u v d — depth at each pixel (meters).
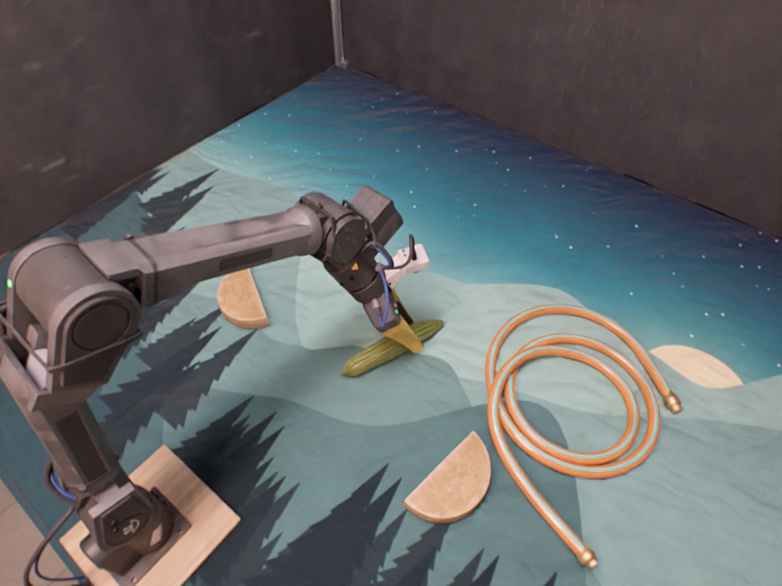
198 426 0.727
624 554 0.618
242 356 0.805
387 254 0.601
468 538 0.631
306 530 0.637
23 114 0.858
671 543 0.626
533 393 0.763
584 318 0.855
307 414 0.740
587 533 0.634
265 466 0.690
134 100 1.010
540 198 1.057
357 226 0.561
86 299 0.337
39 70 0.846
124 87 0.981
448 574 0.605
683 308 0.869
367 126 1.232
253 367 0.792
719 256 0.950
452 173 1.112
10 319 0.378
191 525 0.629
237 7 1.097
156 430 0.723
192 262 0.415
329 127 1.229
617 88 1.008
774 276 0.917
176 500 0.652
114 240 0.975
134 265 0.377
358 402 0.753
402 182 1.091
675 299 0.882
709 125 0.938
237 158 1.147
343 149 1.169
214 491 0.668
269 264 0.934
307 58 1.337
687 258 0.946
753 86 0.856
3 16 0.769
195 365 0.794
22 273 0.358
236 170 1.118
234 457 0.698
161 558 0.607
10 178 0.894
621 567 0.609
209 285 0.901
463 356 0.805
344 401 0.754
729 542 0.626
